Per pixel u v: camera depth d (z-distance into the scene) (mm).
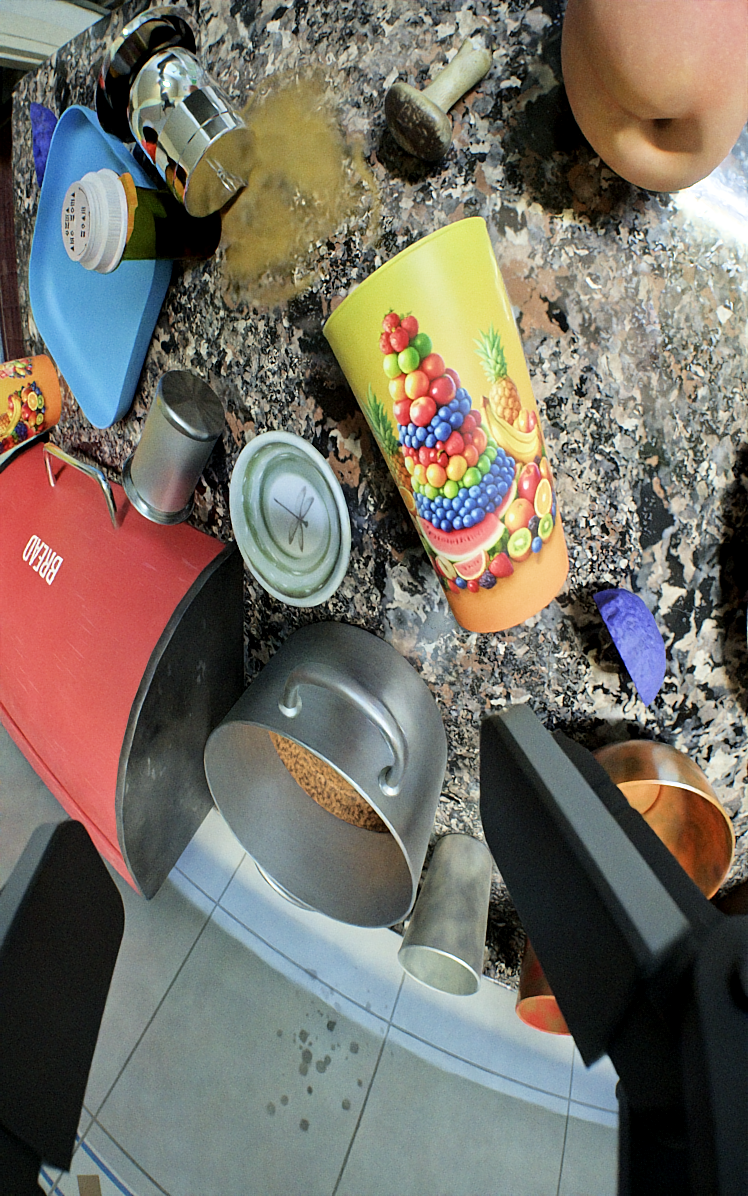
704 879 186
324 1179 207
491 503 146
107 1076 221
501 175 145
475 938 266
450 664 267
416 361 129
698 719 201
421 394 134
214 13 147
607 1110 242
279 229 196
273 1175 204
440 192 159
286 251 200
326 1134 232
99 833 276
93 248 143
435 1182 211
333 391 225
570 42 81
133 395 282
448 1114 250
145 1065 237
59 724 258
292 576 279
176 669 261
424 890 306
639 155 93
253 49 153
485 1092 263
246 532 274
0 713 335
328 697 230
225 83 166
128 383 263
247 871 381
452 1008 316
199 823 357
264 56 153
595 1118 239
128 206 143
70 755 258
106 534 291
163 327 254
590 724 237
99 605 262
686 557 174
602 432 173
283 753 359
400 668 266
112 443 328
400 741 187
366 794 199
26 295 305
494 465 140
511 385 134
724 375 134
